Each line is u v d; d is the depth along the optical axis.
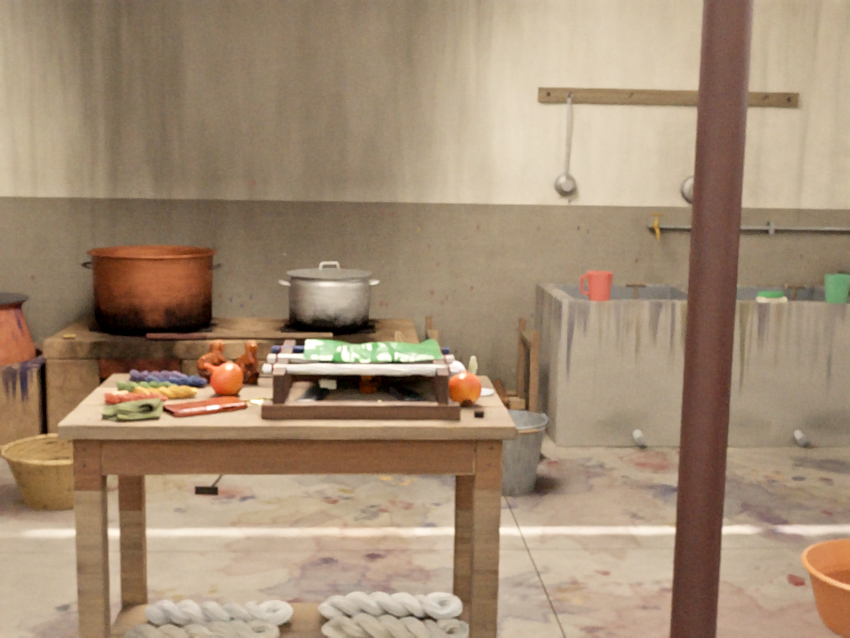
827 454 4.950
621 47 5.439
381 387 2.545
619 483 4.453
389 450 2.229
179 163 5.385
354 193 5.462
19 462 3.904
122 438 2.162
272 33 5.322
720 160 1.724
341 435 2.189
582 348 4.935
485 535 2.265
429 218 5.504
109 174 5.372
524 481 4.260
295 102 5.378
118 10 5.261
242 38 5.317
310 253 5.492
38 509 4.005
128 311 4.855
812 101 5.540
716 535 1.822
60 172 5.356
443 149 5.458
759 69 5.499
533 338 5.059
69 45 5.270
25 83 5.283
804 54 5.502
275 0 5.301
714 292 1.755
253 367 2.552
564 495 4.282
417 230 5.509
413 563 3.544
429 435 2.200
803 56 5.503
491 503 2.256
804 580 3.461
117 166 5.369
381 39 5.360
